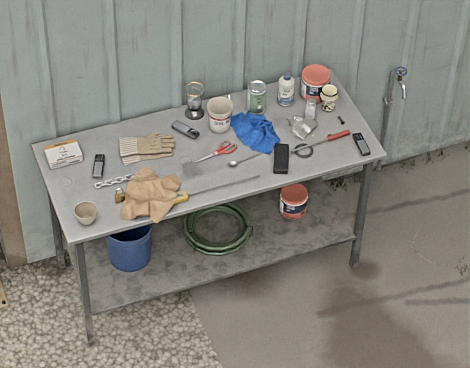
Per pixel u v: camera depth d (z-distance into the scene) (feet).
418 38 19.899
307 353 19.127
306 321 19.548
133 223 17.222
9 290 19.813
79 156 17.918
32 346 19.077
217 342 19.231
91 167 17.931
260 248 19.485
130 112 18.640
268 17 18.314
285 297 19.865
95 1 16.853
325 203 20.164
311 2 18.424
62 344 19.122
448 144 22.248
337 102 18.984
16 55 16.996
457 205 21.304
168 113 18.731
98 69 17.772
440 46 20.243
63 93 17.844
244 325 19.468
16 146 18.235
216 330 19.388
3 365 18.814
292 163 18.079
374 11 19.068
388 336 19.378
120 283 18.941
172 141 18.235
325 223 19.870
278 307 19.725
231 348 19.160
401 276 20.209
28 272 20.078
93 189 17.638
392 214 21.129
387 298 19.893
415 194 21.458
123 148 18.091
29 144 18.308
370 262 20.398
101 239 19.530
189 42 18.074
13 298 19.705
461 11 19.815
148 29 17.590
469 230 20.920
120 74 18.007
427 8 19.469
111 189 17.647
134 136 18.381
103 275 19.038
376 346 19.242
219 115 18.131
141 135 18.399
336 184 21.575
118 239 19.428
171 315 19.566
